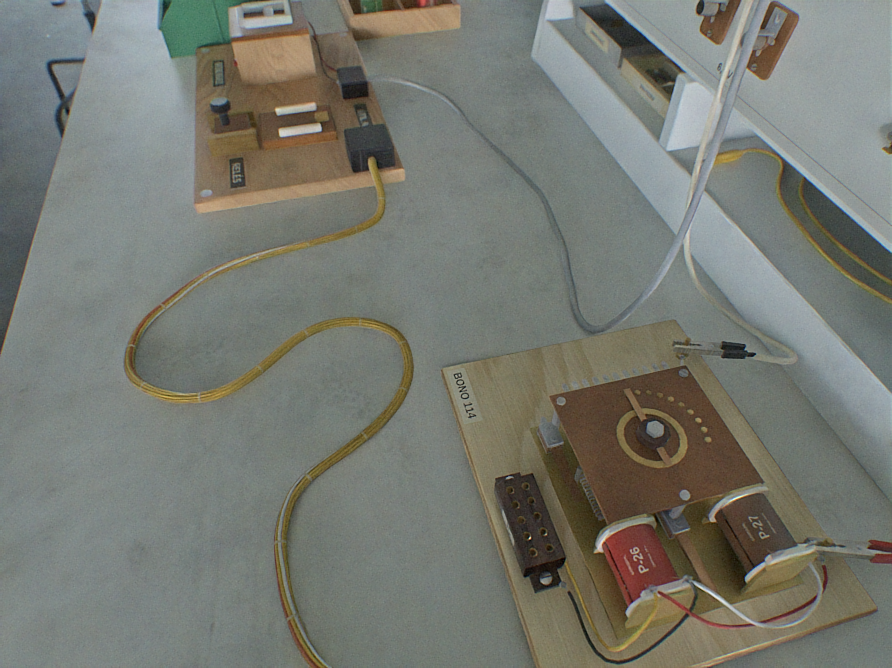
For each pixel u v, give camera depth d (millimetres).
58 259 532
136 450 405
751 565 314
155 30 849
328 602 339
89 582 348
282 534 358
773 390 432
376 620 333
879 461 378
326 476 391
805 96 401
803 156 407
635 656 298
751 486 330
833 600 326
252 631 330
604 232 549
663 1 526
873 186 363
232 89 703
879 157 358
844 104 375
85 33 3022
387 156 583
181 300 497
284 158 608
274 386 439
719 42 465
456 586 344
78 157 639
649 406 366
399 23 817
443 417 420
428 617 333
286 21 684
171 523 371
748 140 557
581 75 670
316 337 469
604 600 325
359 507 376
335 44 780
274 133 620
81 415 424
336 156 609
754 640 313
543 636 315
